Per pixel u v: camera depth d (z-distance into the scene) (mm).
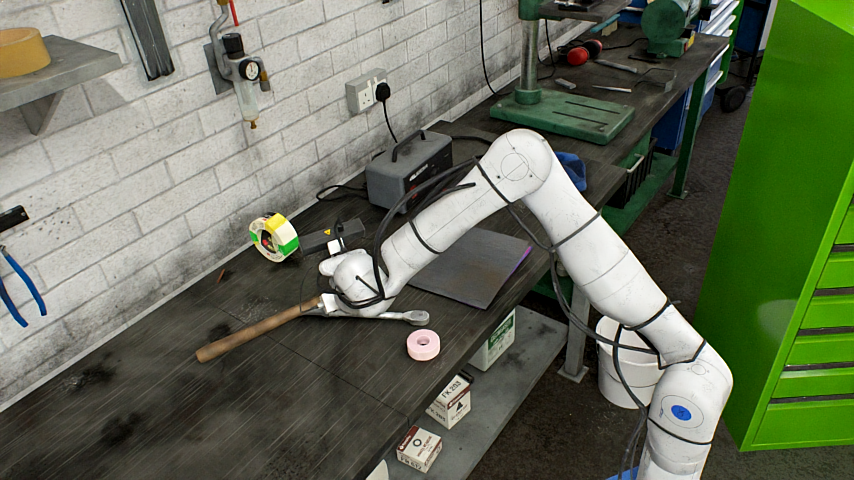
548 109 2264
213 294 1523
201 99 1450
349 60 1812
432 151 1778
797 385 1893
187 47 1380
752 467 2035
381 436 1165
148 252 1463
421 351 1299
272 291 1520
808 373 1872
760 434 2031
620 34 2982
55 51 1066
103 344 1403
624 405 2242
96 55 1037
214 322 1442
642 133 2195
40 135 1188
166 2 1309
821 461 2039
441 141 1818
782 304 1765
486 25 2358
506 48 2536
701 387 864
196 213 1540
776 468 2028
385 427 1181
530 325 2334
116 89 1280
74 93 1215
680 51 2684
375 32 1865
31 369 1319
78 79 1001
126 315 1467
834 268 1622
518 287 1484
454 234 913
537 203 931
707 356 904
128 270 1434
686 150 3176
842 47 1444
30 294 1267
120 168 1341
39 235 1245
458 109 2382
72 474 1134
